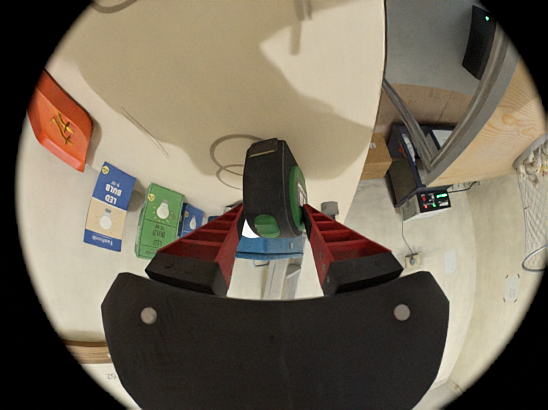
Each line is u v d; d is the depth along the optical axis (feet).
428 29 0.529
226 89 0.223
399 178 3.736
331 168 0.479
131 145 0.321
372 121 0.280
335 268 0.179
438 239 2.713
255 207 0.317
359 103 0.243
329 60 0.172
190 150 0.386
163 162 0.435
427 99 2.061
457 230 2.510
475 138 0.356
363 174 3.667
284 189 0.306
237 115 0.284
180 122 0.282
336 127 0.311
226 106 0.259
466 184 2.653
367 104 0.242
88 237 0.249
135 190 0.744
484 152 0.404
